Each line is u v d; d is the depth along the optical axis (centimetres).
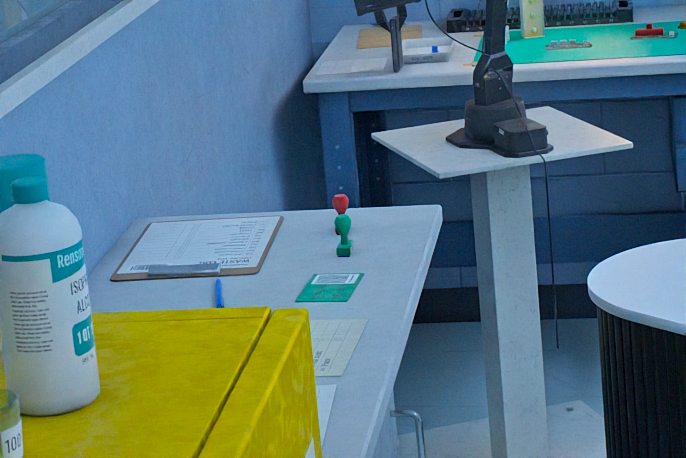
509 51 459.0
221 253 298.1
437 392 479.8
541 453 426.7
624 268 322.5
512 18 492.1
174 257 298.2
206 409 173.3
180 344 191.5
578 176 516.4
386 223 307.7
